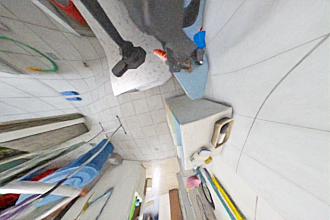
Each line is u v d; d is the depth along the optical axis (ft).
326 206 0.861
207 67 1.699
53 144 3.569
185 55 0.433
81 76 3.527
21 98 3.771
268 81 0.766
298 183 0.894
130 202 3.080
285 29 0.716
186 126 1.248
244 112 0.999
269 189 1.103
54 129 3.669
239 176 1.384
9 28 3.096
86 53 3.246
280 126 0.791
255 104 0.864
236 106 1.160
